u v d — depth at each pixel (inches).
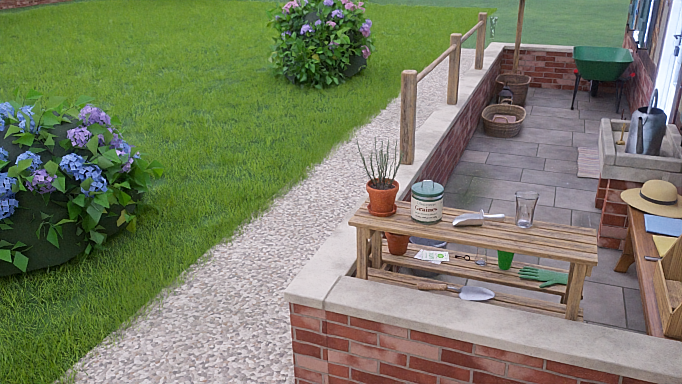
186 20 522.94
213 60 351.28
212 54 362.04
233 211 155.40
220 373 97.96
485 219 82.40
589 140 204.76
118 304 116.96
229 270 128.71
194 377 97.15
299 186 171.79
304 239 141.38
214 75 315.52
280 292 120.29
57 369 99.49
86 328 110.74
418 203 82.43
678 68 175.05
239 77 314.62
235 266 130.25
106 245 142.11
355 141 208.87
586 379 72.78
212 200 165.46
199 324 110.68
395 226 83.23
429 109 245.84
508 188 167.14
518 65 276.53
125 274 127.82
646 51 214.03
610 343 73.00
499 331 75.78
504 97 241.42
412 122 127.27
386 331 81.94
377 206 85.62
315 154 197.04
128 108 253.56
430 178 147.06
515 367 76.13
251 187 172.20
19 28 480.61
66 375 97.34
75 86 293.21
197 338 106.76
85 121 136.93
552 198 160.17
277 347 104.01
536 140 205.76
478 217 83.85
